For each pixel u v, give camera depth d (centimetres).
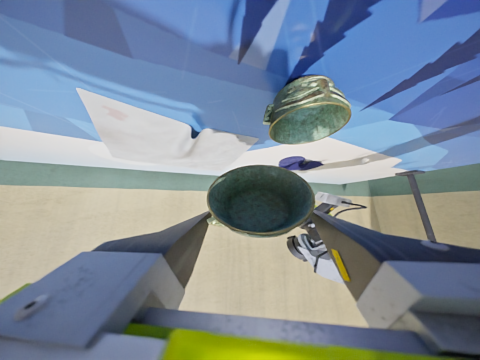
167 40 11.3
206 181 64.9
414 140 28.4
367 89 16.1
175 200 58.9
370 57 12.6
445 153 35.3
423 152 34.7
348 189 92.1
